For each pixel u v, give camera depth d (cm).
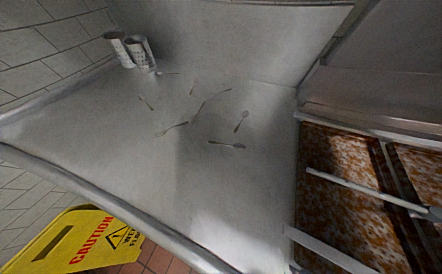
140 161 39.9
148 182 36.4
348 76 43.5
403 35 34.6
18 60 50.0
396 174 45.6
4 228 62.1
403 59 37.4
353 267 27.2
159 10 55.2
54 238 59.9
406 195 42.1
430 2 31.0
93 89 60.2
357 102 48.5
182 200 33.6
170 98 55.9
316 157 48.9
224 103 53.4
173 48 66.1
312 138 53.5
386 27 34.3
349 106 50.5
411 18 32.7
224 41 53.9
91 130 47.1
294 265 33.8
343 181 39.2
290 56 49.1
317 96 51.7
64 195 75.2
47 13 52.4
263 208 32.3
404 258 35.1
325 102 52.4
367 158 48.5
